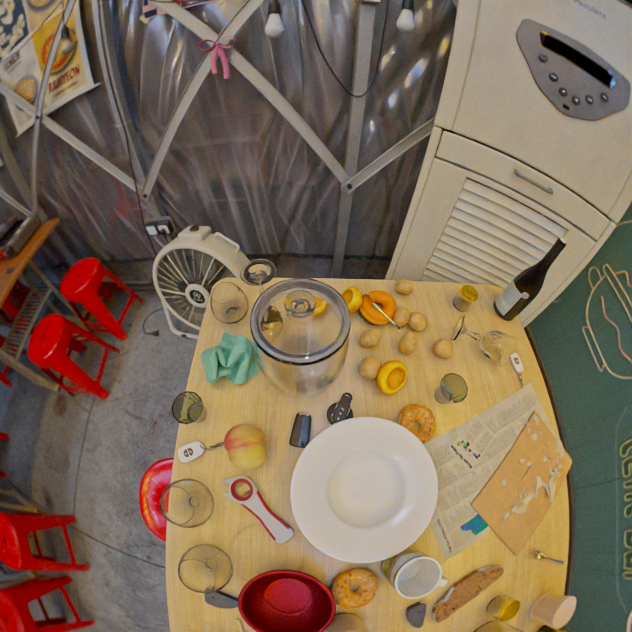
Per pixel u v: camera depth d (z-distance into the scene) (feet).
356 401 1.675
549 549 0.823
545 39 0.615
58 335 2.878
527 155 1.430
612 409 1.838
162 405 3.849
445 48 4.199
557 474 1.185
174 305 3.933
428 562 0.911
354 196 5.867
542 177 1.464
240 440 1.265
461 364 1.833
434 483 1.203
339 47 4.608
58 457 2.931
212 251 3.164
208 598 0.815
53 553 1.647
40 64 1.154
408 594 0.741
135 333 4.665
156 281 3.660
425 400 1.670
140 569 2.110
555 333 3.257
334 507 1.201
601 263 2.251
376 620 0.771
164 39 3.874
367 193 5.754
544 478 1.201
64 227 4.844
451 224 2.329
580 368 2.630
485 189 1.894
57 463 2.855
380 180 5.474
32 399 3.471
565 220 1.563
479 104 1.380
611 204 1.122
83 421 3.462
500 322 2.079
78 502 2.541
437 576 0.778
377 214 6.281
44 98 1.550
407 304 2.178
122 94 2.102
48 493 2.425
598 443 1.926
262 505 1.234
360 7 1.485
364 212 6.246
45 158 3.198
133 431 3.518
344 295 2.065
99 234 6.776
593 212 1.302
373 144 4.758
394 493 1.256
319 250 6.182
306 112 6.197
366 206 6.064
